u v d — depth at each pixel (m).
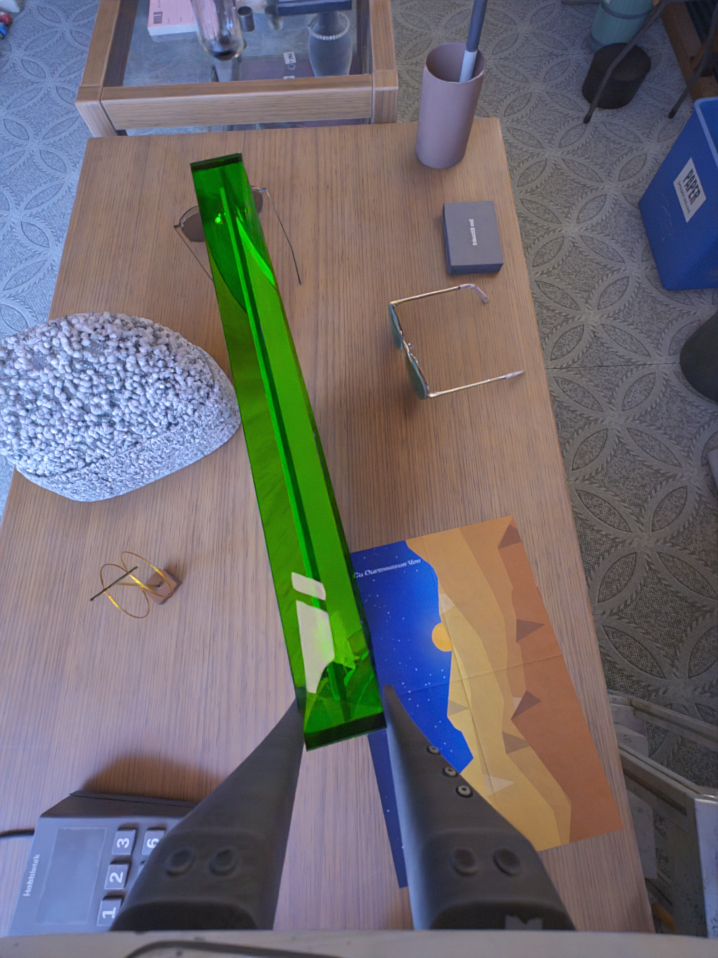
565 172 1.803
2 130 1.979
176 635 0.411
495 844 0.070
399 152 0.597
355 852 0.355
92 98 0.604
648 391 1.484
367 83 0.599
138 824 0.336
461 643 0.401
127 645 0.409
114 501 0.454
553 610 0.408
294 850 0.356
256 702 0.391
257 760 0.094
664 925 1.048
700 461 1.402
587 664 0.392
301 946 0.052
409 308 0.518
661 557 1.312
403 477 0.452
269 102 0.610
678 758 1.152
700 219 1.413
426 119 0.539
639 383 1.494
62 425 0.339
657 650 1.233
